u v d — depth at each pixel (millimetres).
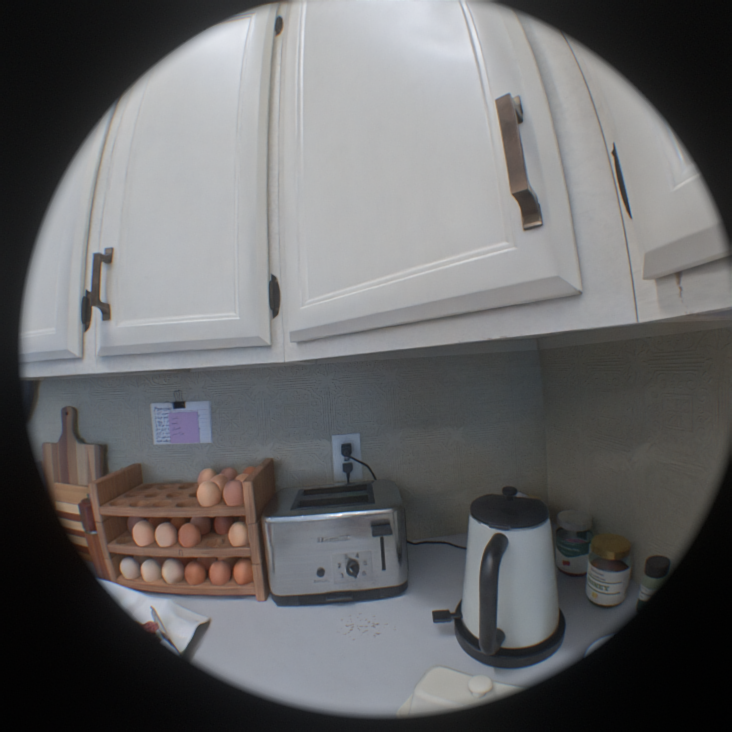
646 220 168
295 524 554
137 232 455
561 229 223
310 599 547
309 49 430
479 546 437
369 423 788
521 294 244
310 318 405
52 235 439
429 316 301
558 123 234
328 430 778
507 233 249
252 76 480
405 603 550
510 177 213
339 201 380
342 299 366
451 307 283
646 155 158
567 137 230
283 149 489
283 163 487
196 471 742
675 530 426
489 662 385
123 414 732
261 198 474
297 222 426
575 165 228
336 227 383
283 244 483
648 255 172
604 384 609
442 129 288
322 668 405
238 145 474
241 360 474
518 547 405
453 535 787
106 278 440
